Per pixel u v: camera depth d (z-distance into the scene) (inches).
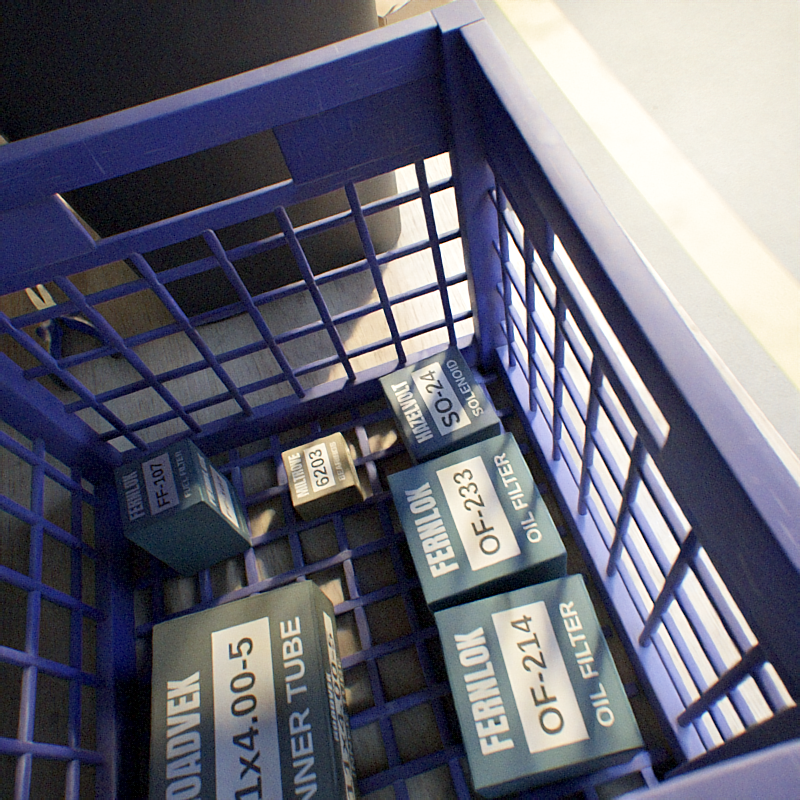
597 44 39.53
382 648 17.57
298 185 14.85
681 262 30.68
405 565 18.90
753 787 6.05
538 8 42.20
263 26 16.81
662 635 17.01
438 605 15.02
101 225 19.93
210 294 23.33
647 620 14.53
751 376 27.25
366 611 18.42
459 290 23.70
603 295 9.46
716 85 36.16
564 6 41.86
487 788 12.94
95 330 24.55
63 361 17.10
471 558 15.15
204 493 17.05
